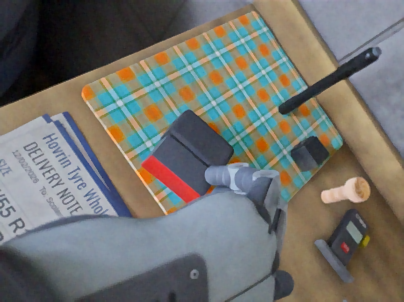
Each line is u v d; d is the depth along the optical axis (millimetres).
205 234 108
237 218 115
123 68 346
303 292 371
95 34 821
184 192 311
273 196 142
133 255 95
